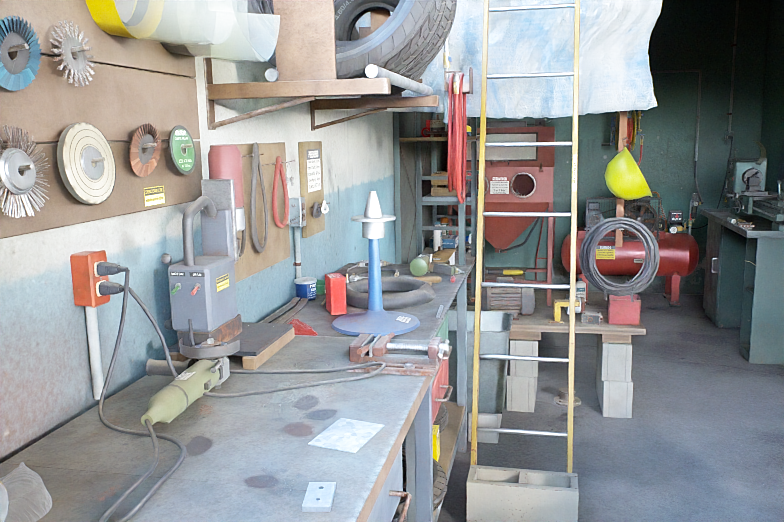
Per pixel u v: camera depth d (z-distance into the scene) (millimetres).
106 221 1461
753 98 5775
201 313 1559
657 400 3732
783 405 3633
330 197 2997
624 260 5738
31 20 1207
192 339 1561
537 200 5695
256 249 2132
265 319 2189
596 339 4850
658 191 6052
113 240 1486
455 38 3010
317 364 1612
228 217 1668
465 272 2910
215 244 1682
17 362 1220
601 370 3513
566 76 2959
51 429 1308
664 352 4537
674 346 4660
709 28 5751
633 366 4279
